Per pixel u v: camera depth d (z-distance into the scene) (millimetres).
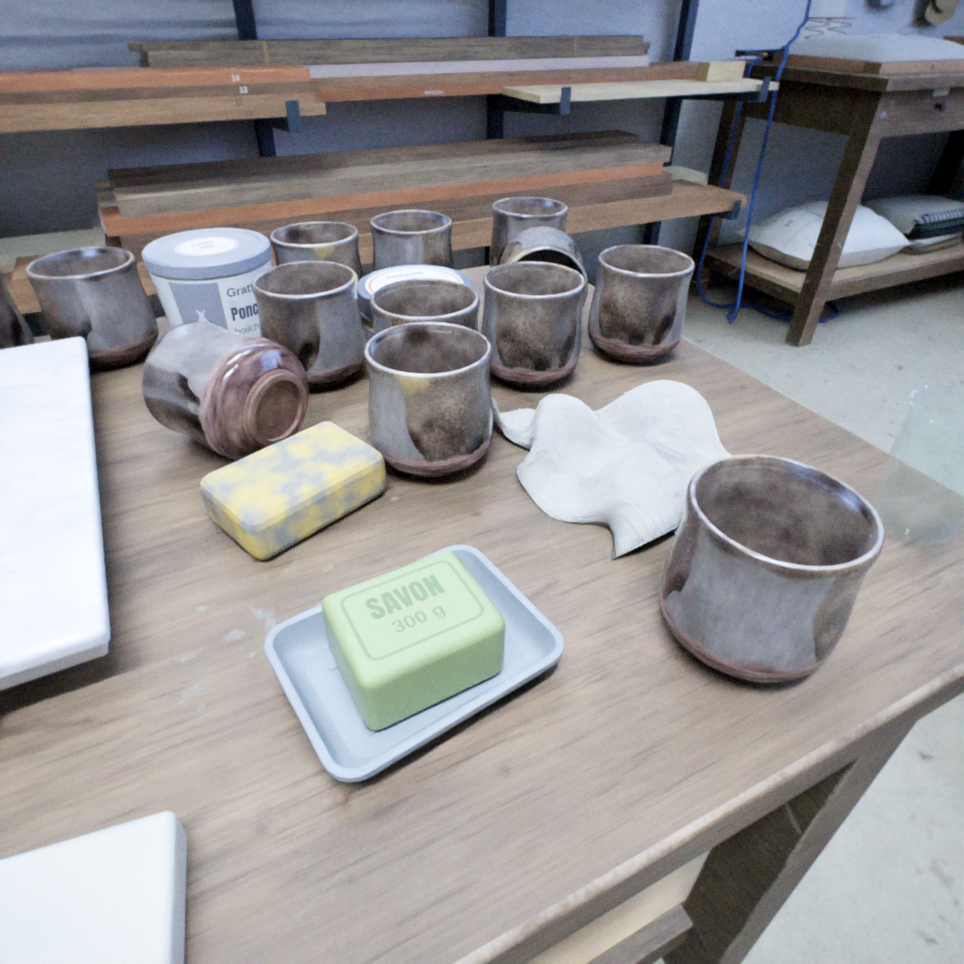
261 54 1567
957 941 871
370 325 563
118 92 1308
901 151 3011
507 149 1932
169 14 1583
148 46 1464
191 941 227
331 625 291
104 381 556
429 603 298
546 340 509
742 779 277
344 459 405
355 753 282
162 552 386
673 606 313
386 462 434
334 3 1721
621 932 738
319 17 1723
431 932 230
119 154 1689
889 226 2451
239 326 562
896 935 876
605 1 2036
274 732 292
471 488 439
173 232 1482
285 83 1428
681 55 2182
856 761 466
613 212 1974
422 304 527
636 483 393
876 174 3019
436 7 1834
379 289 496
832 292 2345
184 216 1478
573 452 456
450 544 394
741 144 2575
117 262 579
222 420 409
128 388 547
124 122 1329
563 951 723
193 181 1549
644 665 324
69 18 1507
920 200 2715
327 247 589
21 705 302
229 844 254
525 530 405
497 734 293
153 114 1344
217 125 1751
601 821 262
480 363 398
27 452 396
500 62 1808
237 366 407
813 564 331
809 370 2218
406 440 412
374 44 1663
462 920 233
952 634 341
